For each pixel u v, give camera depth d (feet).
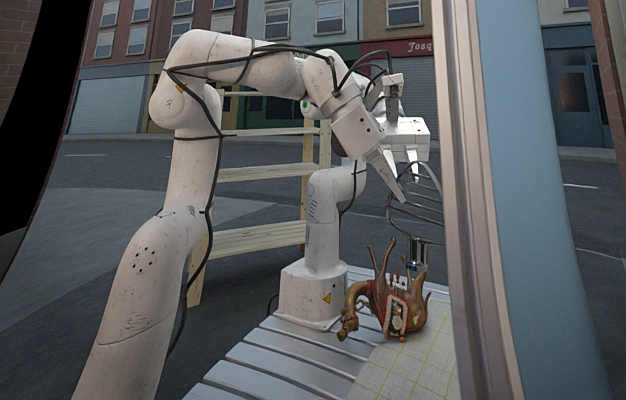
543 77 2.913
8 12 9.425
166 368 7.012
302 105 3.394
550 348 1.151
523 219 1.169
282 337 2.730
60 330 8.768
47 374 7.748
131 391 1.791
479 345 0.847
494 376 0.812
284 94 2.343
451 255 0.879
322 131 10.281
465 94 0.942
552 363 1.122
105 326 1.821
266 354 2.599
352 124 1.965
